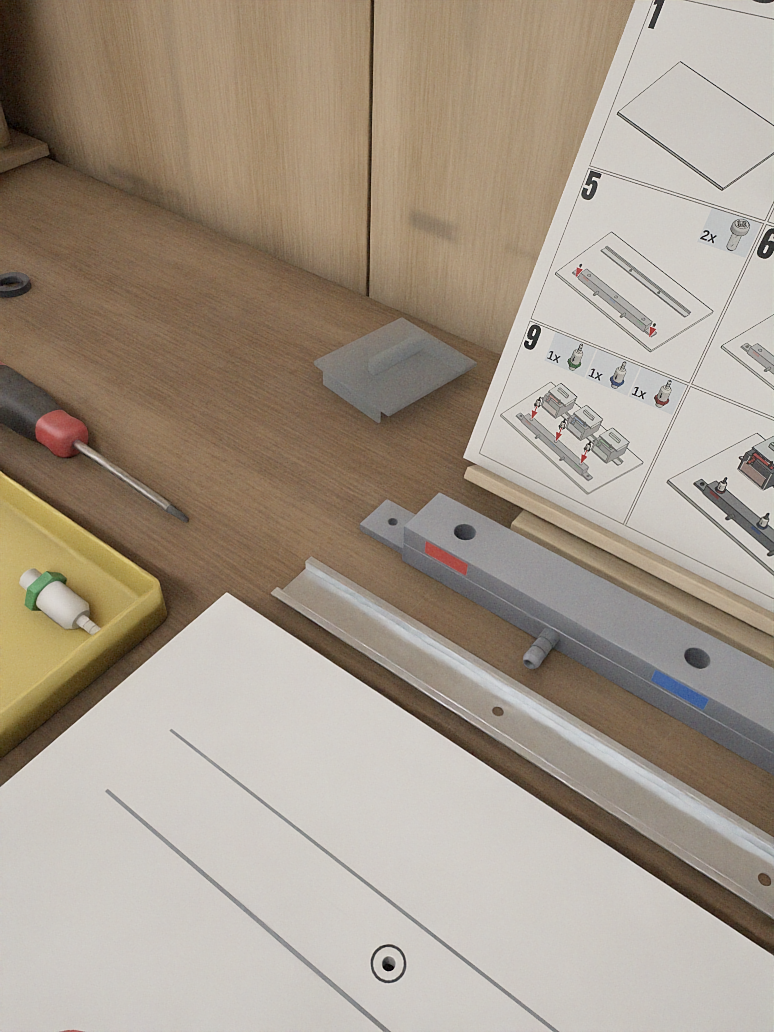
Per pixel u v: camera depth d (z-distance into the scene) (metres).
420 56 0.574
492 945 0.335
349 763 0.388
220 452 0.567
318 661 0.427
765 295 0.435
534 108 0.546
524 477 0.519
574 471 0.502
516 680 0.449
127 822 0.365
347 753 0.392
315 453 0.570
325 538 0.516
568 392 0.496
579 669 0.455
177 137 0.765
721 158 0.435
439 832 0.367
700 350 0.455
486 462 0.531
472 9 0.534
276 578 0.492
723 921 0.366
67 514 0.522
